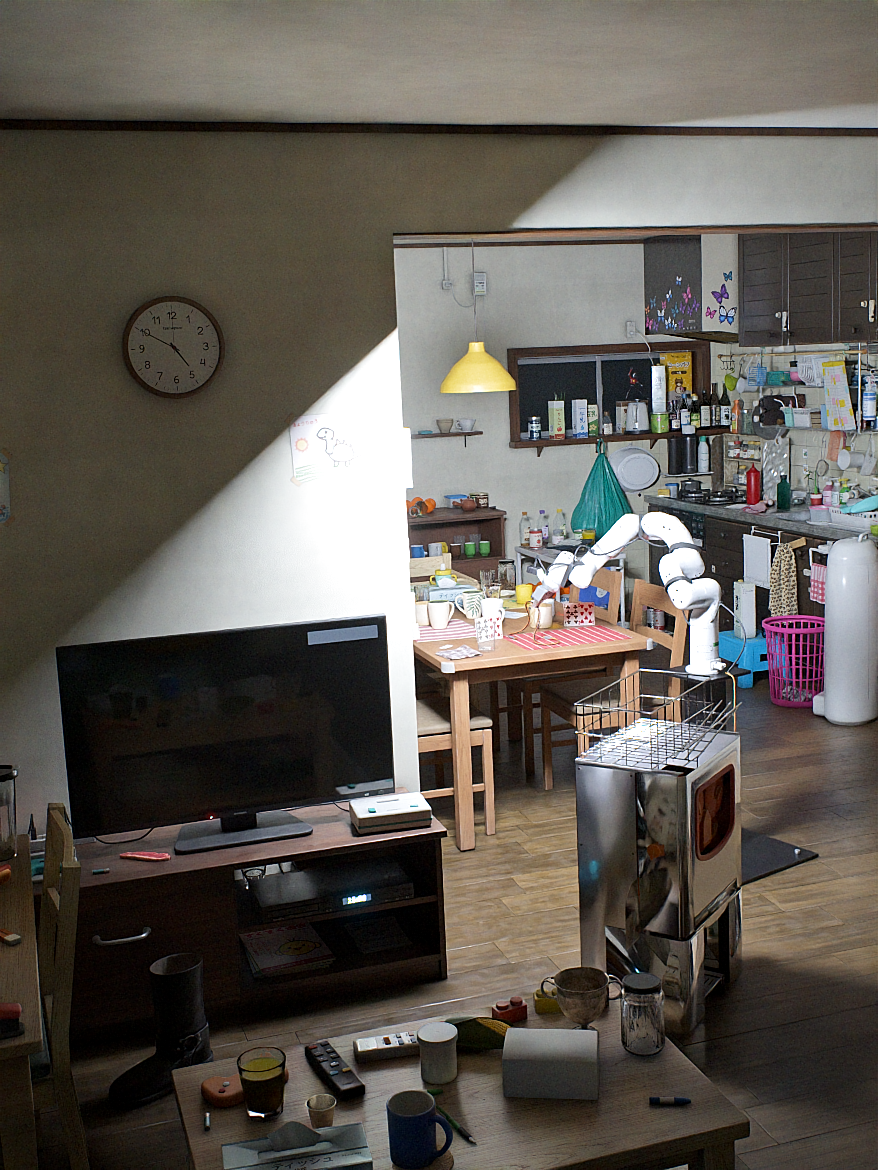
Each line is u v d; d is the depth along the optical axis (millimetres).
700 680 4433
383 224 3865
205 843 3667
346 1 2505
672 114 3879
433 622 5211
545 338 8177
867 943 3934
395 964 3772
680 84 3441
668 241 7918
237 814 3736
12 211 3554
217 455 3811
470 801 4776
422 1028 2450
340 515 3947
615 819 3441
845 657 6089
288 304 3813
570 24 2758
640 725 3740
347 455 3926
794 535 6979
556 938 4056
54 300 3618
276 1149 2146
